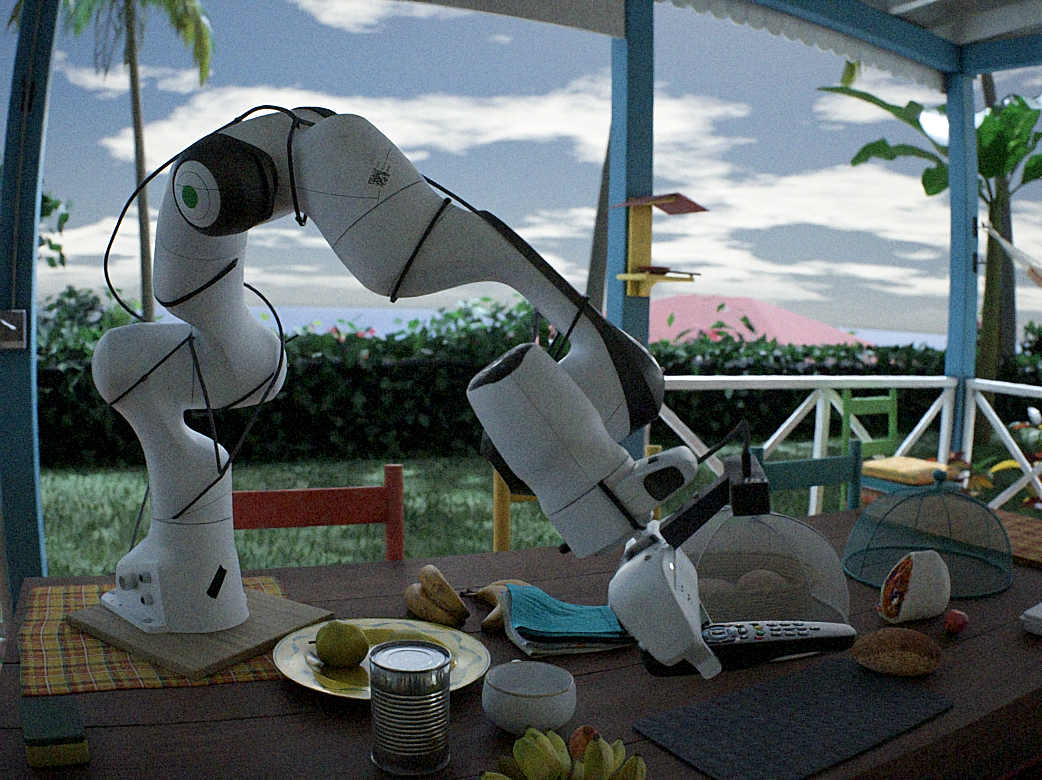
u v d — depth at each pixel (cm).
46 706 76.4
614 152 308.4
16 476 229.4
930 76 383.4
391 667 77.7
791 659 106.9
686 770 79.5
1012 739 101.1
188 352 103.7
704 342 883.6
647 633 66.6
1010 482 603.7
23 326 222.5
